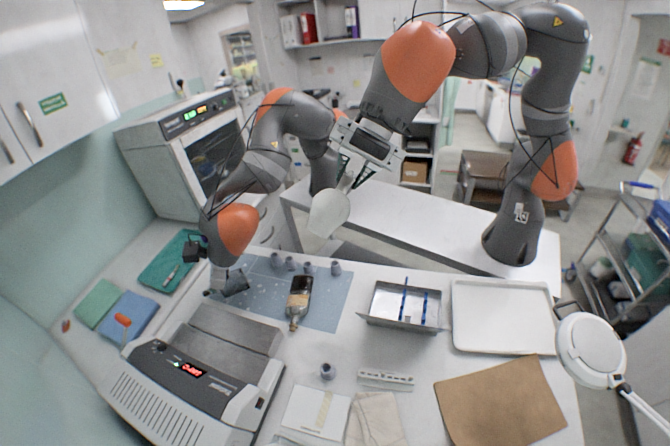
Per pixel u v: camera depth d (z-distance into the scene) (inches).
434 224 40.77
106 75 31.75
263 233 53.22
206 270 34.70
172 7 82.28
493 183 96.45
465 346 22.61
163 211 45.04
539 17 14.22
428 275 30.77
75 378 16.90
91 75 22.16
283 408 19.62
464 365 21.19
